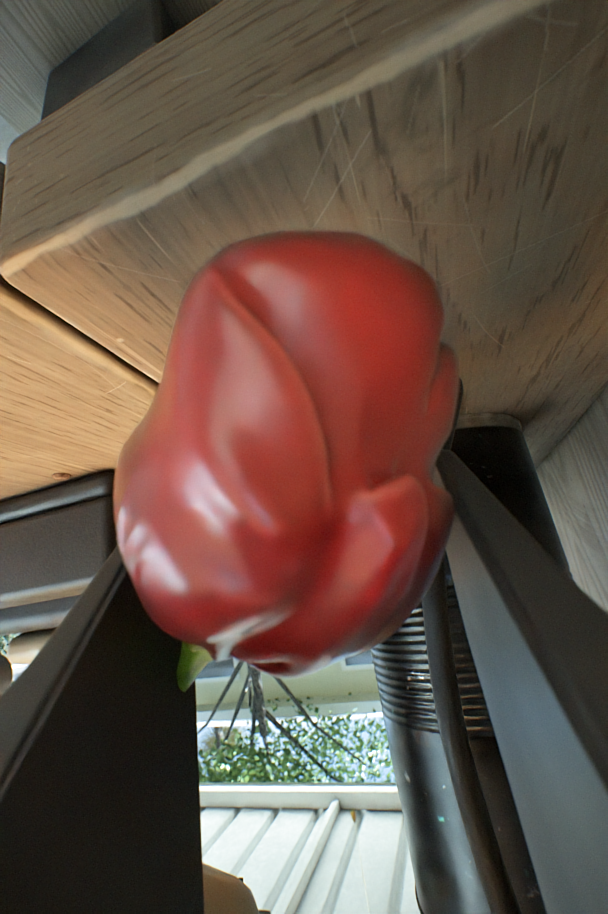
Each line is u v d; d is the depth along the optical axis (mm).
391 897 1963
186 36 75
